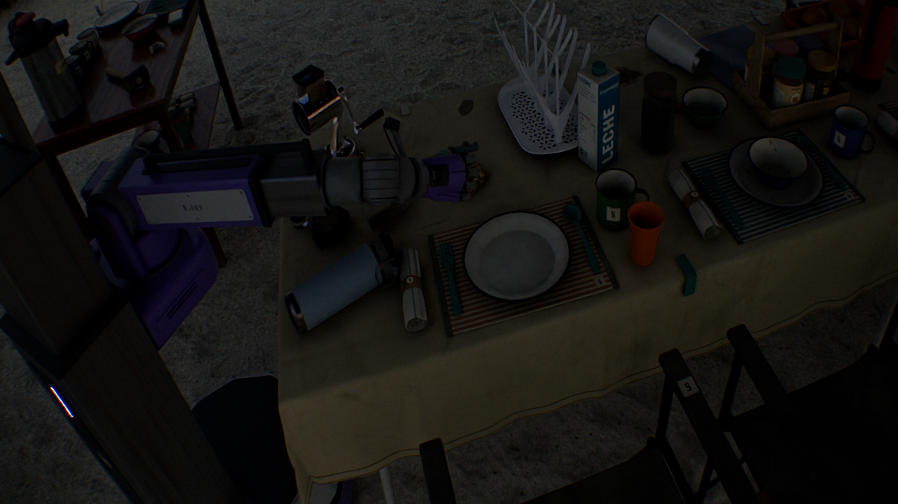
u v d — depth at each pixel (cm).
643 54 178.4
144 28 241.5
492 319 118.5
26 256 90.3
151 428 118.2
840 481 113.6
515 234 132.8
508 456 180.7
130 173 113.6
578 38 346.0
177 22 249.9
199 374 217.7
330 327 123.3
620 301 118.1
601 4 372.6
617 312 119.3
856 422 121.3
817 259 126.8
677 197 134.8
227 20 446.2
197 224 113.0
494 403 125.5
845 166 133.9
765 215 126.5
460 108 171.1
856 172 132.0
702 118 146.0
